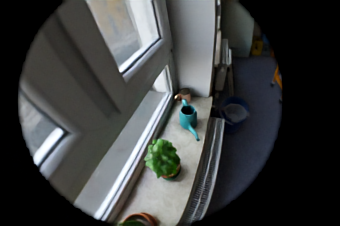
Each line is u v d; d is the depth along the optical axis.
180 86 0.869
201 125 0.686
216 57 1.173
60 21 0.178
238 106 1.098
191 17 0.514
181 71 0.769
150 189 0.513
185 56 0.680
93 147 0.279
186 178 0.511
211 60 0.624
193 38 0.584
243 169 0.912
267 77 1.581
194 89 0.830
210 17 0.478
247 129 1.159
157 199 0.475
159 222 0.402
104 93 0.308
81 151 0.250
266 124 1.119
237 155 1.016
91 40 0.230
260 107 1.286
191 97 0.865
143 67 0.413
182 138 0.659
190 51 0.644
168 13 0.546
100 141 0.296
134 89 0.388
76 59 0.231
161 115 0.716
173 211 0.425
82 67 0.246
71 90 0.213
